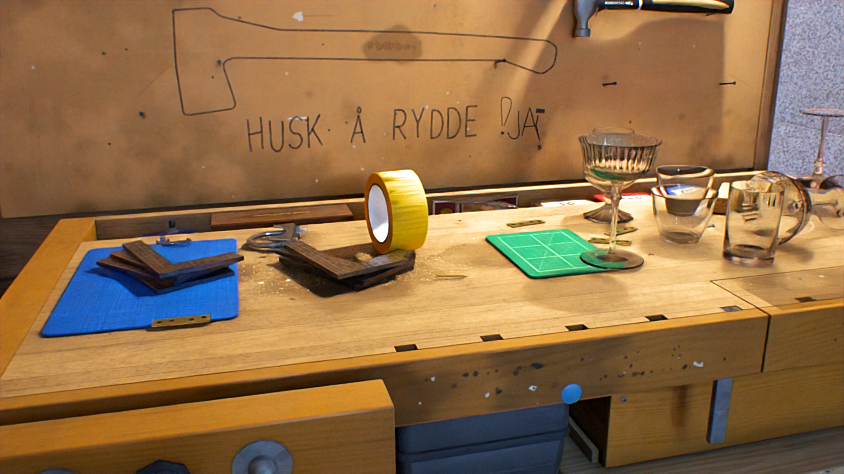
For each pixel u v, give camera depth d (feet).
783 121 8.193
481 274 3.098
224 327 2.600
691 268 3.152
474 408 2.467
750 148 5.040
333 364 2.328
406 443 2.676
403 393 2.382
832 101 7.512
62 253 3.395
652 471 3.130
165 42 3.929
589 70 4.582
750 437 3.303
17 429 1.969
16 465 1.860
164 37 3.920
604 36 4.543
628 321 2.629
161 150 4.081
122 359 2.365
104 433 1.952
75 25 3.796
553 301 2.811
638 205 4.146
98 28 3.827
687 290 2.909
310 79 4.174
